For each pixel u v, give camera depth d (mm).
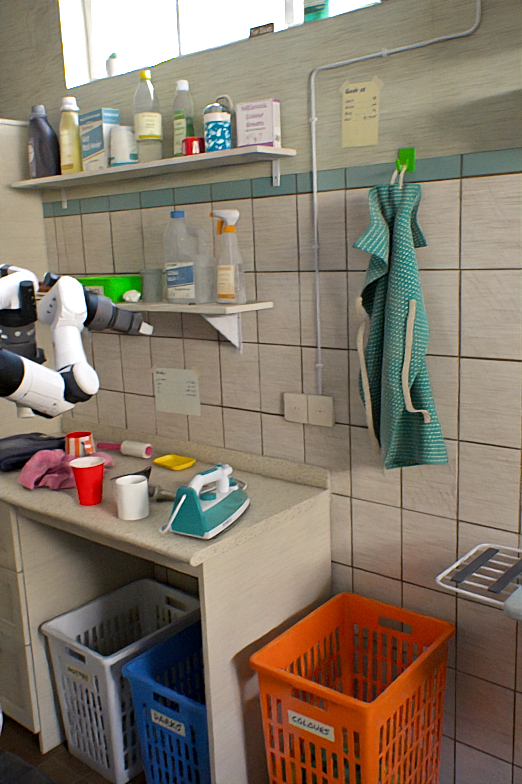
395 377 1756
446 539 1882
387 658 2002
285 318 2088
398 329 1735
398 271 1726
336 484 2076
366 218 1867
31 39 2589
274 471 2191
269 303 2086
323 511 2073
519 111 1585
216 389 2312
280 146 1968
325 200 1936
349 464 2035
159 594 2533
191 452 2408
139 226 2404
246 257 2140
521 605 1400
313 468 2095
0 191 2578
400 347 1738
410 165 1761
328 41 1848
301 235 2003
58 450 2346
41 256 2726
